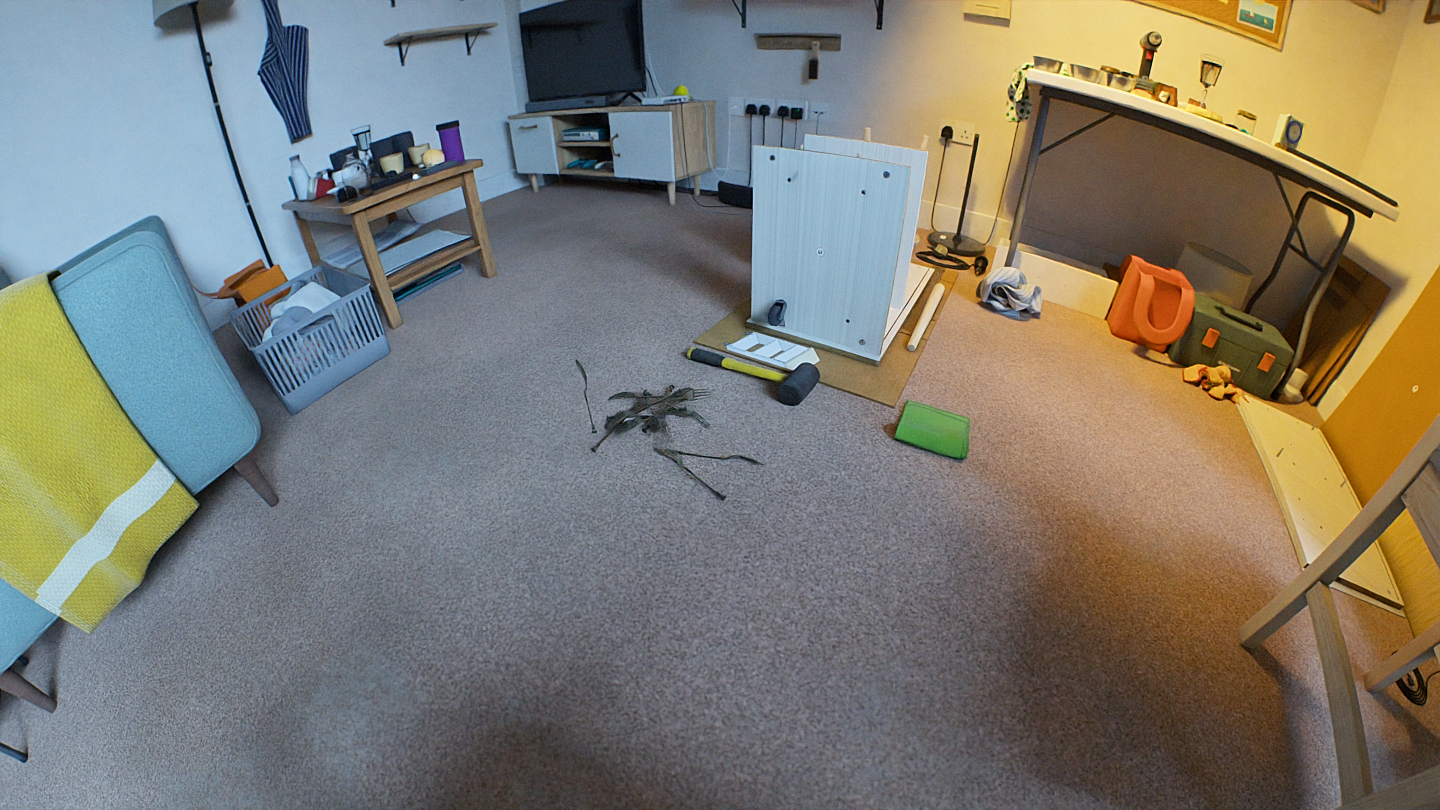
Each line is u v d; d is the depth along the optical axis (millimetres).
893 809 447
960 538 745
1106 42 1187
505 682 560
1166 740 451
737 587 687
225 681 477
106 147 795
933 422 951
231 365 1217
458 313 1379
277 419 981
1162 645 559
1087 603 633
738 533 763
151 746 356
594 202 2323
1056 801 426
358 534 728
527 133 2313
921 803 449
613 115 2000
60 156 643
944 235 1858
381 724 489
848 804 456
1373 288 786
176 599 560
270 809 363
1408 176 591
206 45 972
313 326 1027
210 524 705
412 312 1408
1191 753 427
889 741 511
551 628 627
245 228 1472
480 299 1450
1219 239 1320
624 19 1815
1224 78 1004
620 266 1608
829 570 708
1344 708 274
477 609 640
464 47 2030
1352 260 897
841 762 495
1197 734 444
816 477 855
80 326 335
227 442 612
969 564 706
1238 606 583
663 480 850
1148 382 1109
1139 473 844
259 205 1492
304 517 747
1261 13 783
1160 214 1421
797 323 1190
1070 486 824
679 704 553
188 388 526
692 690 568
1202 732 444
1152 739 457
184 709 420
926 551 729
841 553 731
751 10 1772
